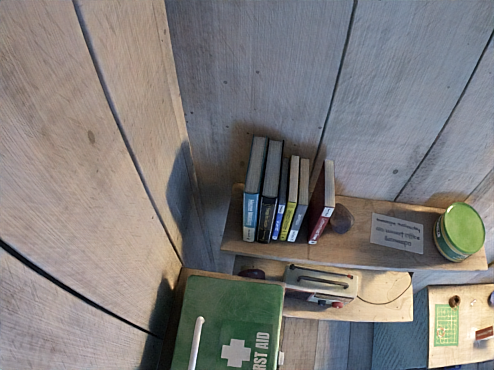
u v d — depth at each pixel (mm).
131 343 502
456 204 745
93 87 318
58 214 284
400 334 1590
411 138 634
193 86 628
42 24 212
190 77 609
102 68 325
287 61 543
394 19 426
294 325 2091
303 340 2023
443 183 734
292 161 687
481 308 1279
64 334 294
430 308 1327
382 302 1161
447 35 416
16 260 222
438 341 1214
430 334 1245
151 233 570
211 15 489
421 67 486
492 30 375
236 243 778
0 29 168
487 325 1215
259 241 771
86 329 346
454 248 685
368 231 789
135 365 522
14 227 218
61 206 288
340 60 521
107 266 402
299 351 1977
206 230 1154
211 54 557
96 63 317
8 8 169
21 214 227
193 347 531
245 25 496
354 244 769
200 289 633
